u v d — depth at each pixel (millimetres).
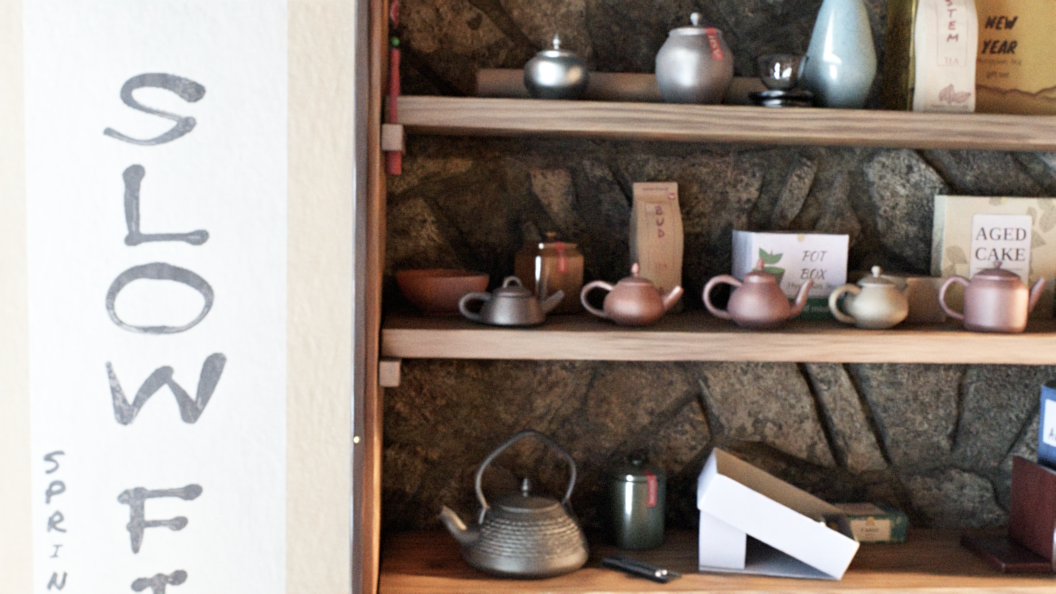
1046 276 1609
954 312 1459
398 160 1309
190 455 1283
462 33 1566
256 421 1286
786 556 1529
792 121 1347
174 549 1292
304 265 1273
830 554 1442
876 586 1427
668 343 1360
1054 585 1446
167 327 1266
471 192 1599
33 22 1220
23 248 1243
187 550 1293
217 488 1289
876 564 1512
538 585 1402
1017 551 1536
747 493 1451
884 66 1566
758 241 1505
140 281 1258
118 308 1259
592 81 1500
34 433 1264
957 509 1710
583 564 1483
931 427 1685
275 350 1280
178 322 1266
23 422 1262
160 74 1238
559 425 1641
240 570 1301
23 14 1218
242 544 1298
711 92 1369
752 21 1608
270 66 1248
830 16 1430
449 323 1392
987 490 1709
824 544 1442
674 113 1332
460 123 1311
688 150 1622
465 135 1557
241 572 1301
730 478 1600
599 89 1499
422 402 1615
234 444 1286
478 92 1486
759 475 1593
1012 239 1599
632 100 1508
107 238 1250
